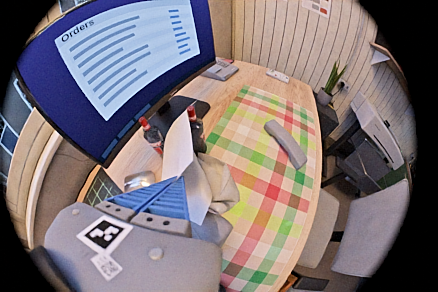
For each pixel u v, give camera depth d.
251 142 0.343
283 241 0.192
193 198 0.226
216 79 0.546
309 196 0.239
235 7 0.554
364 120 0.339
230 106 0.430
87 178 0.307
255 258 0.182
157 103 0.275
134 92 0.205
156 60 0.210
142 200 0.084
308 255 0.287
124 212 0.061
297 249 0.170
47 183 0.138
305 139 0.334
